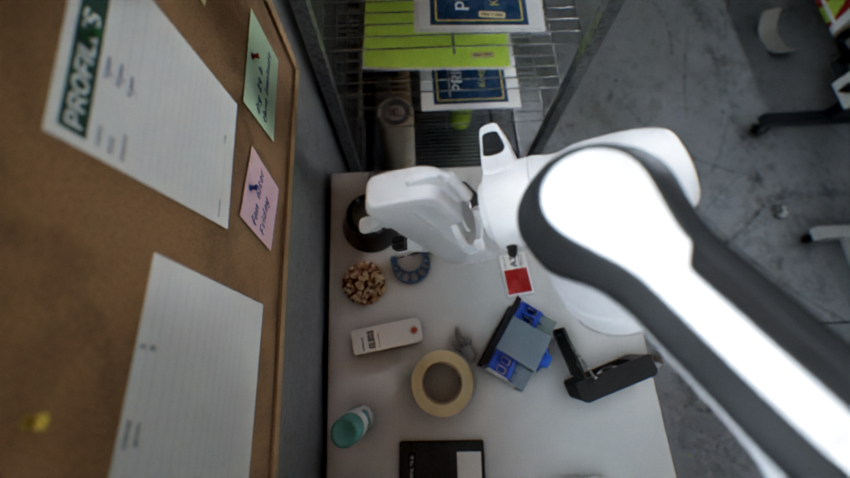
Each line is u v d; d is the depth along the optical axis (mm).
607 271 220
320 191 909
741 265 197
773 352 179
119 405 260
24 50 209
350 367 839
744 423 178
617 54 2270
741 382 179
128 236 276
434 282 902
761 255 1895
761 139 2107
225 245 416
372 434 798
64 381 222
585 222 229
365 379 832
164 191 317
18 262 200
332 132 1084
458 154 1992
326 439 838
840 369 169
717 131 2117
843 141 2115
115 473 255
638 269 213
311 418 737
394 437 797
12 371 195
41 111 217
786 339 178
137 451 274
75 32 241
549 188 248
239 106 468
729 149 2083
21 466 197
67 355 224
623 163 234
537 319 769
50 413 213
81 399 232
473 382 835
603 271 221
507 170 381
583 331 875
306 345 732
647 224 217
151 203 302
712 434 1636
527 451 795
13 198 199
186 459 328
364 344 836
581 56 868
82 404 233
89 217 244
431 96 1180
